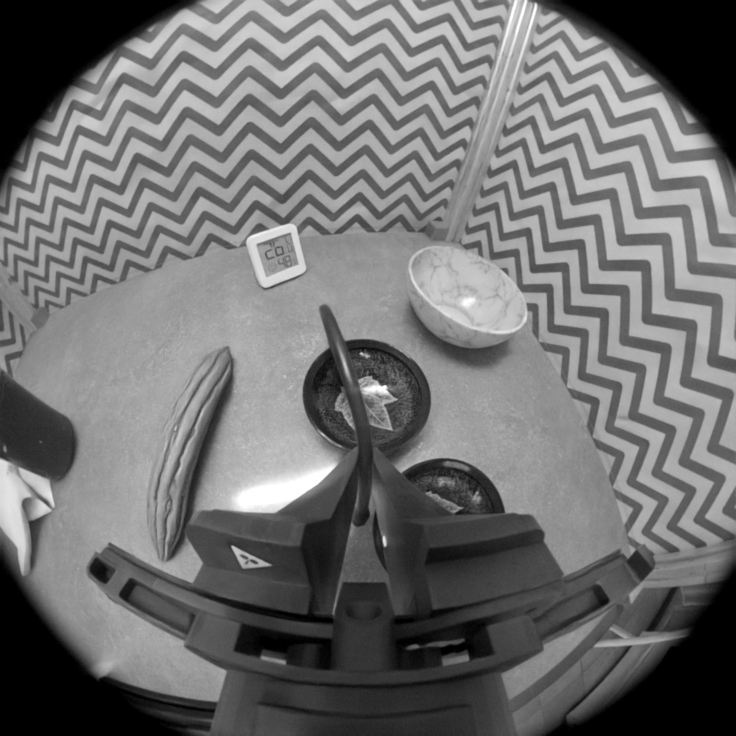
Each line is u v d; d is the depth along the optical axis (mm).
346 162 267
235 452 181
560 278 243
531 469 204
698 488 86
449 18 92
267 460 183
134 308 241
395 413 204
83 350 194
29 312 165
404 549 57
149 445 166
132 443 162
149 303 248
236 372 219
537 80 133
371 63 151
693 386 104
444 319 205
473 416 228
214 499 158
